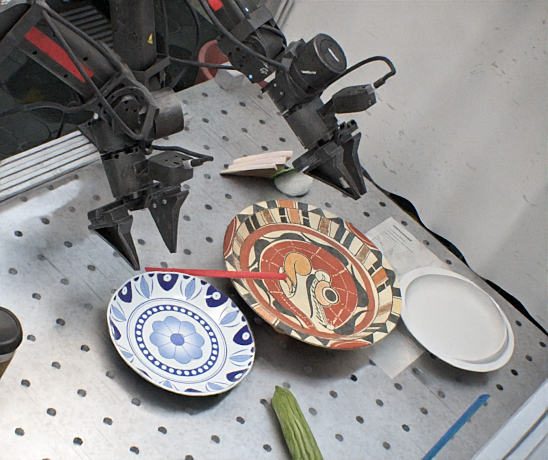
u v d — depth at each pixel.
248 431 1.364
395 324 1.506
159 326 1.417
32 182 1.512
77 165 1.571
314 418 1.418
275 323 1.425
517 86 1.601
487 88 1.653
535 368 1.644
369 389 1.490
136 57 1.502
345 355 1.520
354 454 1.399
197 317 1.453
